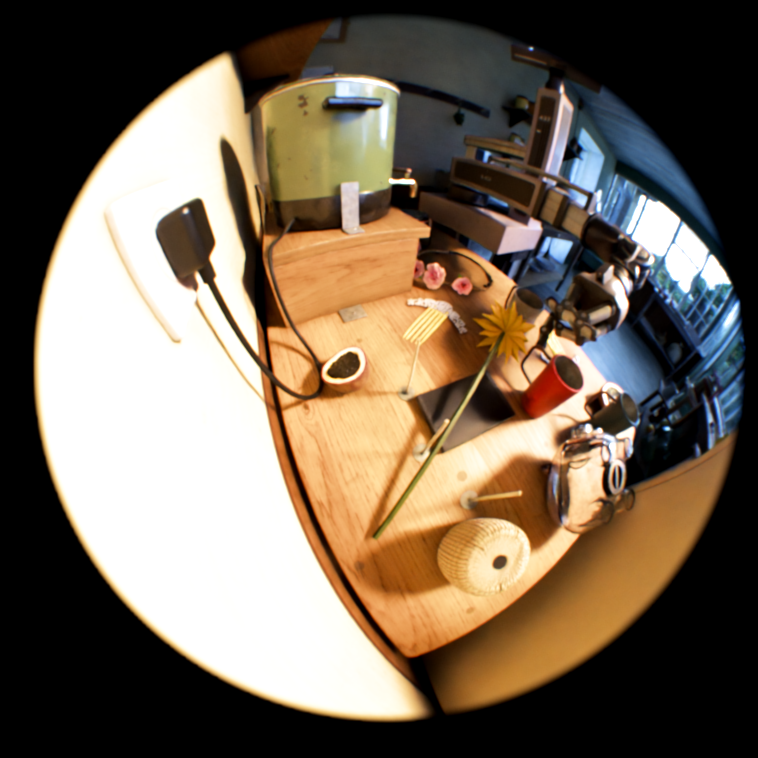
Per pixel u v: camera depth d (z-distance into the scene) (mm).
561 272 2402
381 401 265
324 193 222
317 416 248
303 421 243
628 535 100
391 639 98
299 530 144
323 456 222
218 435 100
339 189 223
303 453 221
